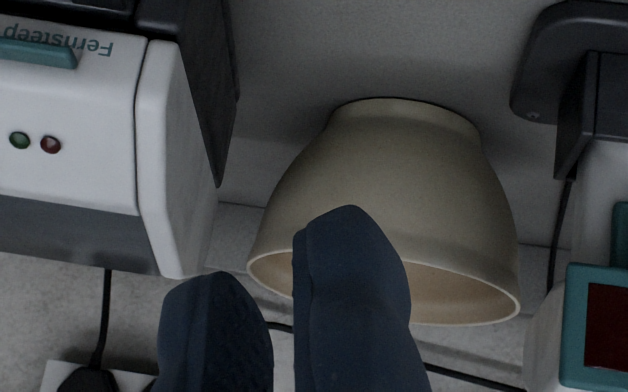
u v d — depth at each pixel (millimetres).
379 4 424
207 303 157
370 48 467
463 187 477
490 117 524
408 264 603
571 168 436
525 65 436
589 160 410
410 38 451
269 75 518
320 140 514
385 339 130
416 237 454
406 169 472
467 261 458
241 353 159
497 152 572
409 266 602
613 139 396
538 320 389
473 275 458
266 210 515
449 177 476
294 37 469
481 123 534
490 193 490
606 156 402
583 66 412
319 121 570
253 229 760
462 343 738
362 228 153
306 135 596
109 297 720
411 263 602
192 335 151
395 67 483
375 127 500
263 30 467
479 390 725
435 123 509
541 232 713
